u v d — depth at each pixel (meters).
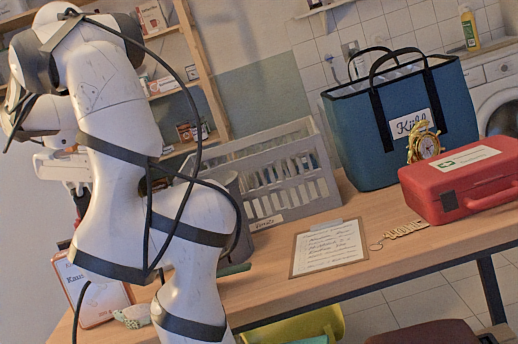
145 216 0.807
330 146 3.401
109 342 1.116
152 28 3.134
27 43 0.844
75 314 0.797
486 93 2.885
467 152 1.224
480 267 1.779
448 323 1.597
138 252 0.801
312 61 3.434
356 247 1.152
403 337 1.597
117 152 0.796
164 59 3.422
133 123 0.806
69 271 1.174
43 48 0.838
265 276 1.173
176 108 3.490
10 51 0.861
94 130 0.801
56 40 0.846
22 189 1.886
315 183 1.416
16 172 1.875
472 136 1.433
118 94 0.802
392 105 1.402
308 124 1.673
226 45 3.411
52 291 1.943
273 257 1.256
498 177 1.106
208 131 3.412
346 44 3.409
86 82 0.798
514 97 2.847
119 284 1.197
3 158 1.852
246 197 1.422
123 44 0.906
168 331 0.830
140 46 0.866
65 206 1.968
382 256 1.084
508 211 1.092
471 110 1.421
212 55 3.423
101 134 0.798
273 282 1.133
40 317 1.920
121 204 0.802
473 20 3.134
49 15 0.945
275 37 3.406
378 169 1.439
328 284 1.060
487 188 1.118
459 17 3.392
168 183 3.474
